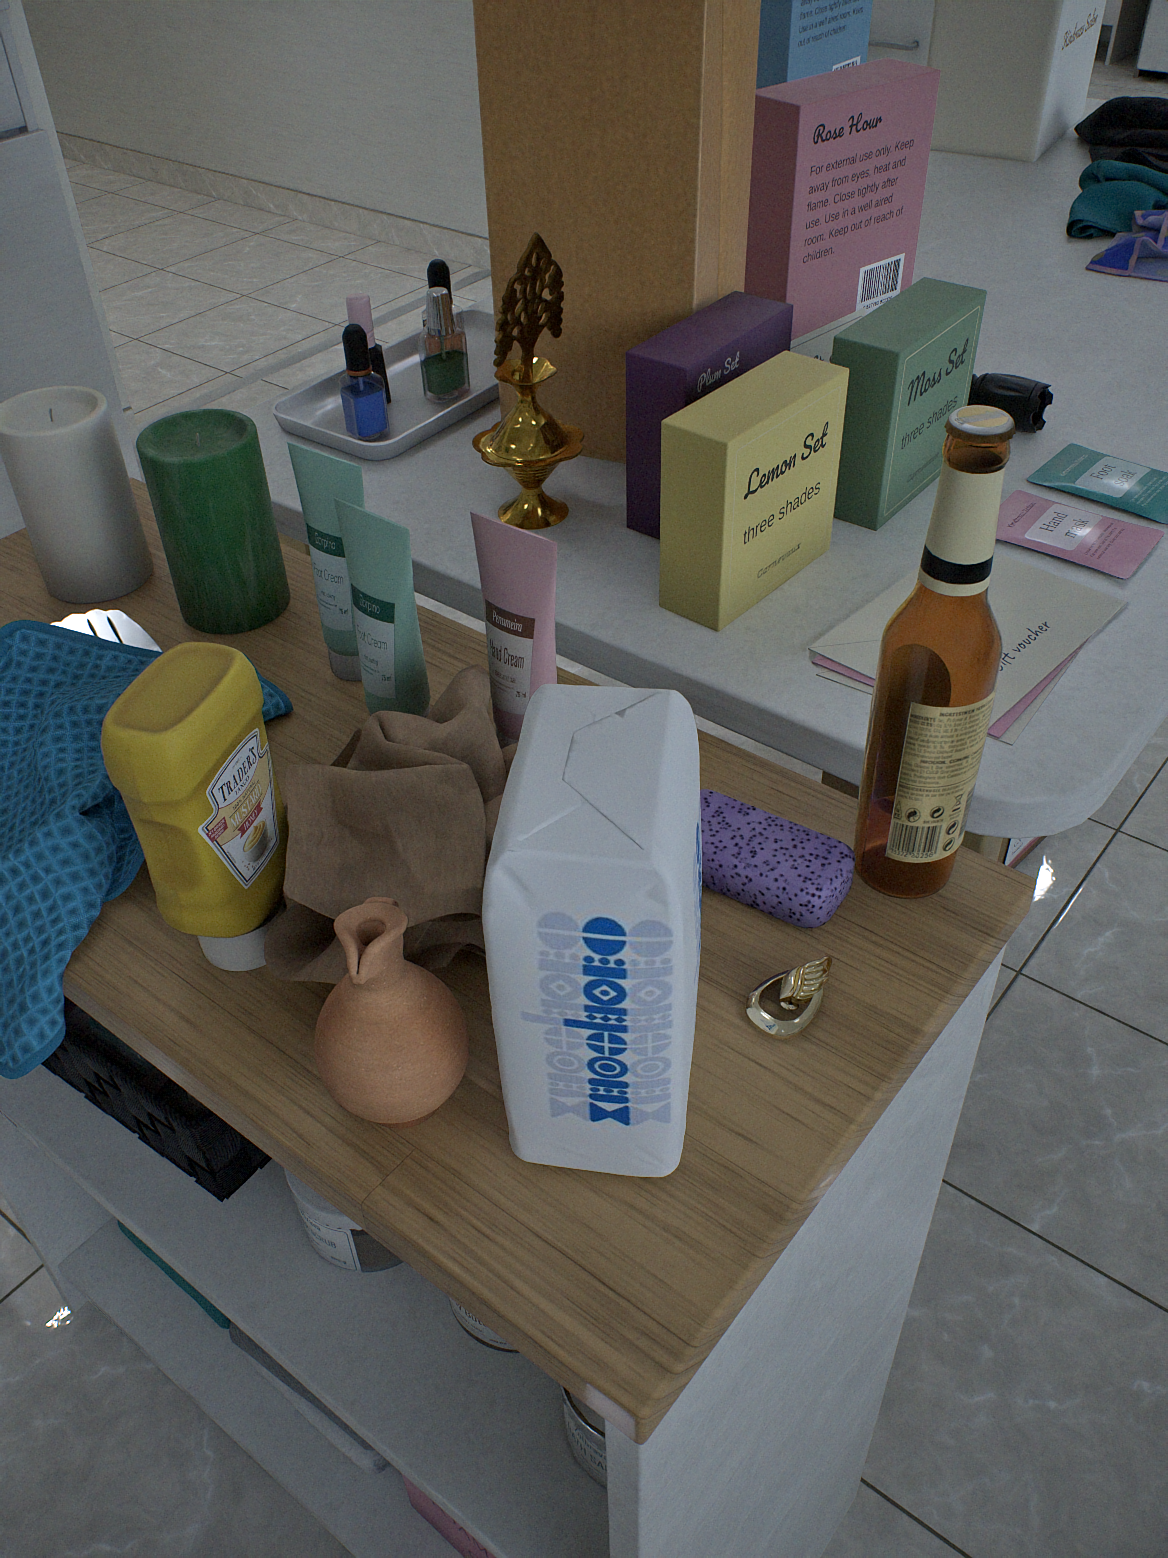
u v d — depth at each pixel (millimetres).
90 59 3908
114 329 3122
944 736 546
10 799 671
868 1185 617
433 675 761
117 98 3926
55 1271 1205
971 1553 1073
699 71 746
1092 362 1039
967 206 1334
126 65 3821
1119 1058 1442
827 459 782
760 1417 631
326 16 3254
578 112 793
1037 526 835
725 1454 599
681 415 716
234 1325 1069
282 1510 1113
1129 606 777
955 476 490
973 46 1403
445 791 562
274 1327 819
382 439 965
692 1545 622
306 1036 563
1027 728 692
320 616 741
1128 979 1526
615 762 428
